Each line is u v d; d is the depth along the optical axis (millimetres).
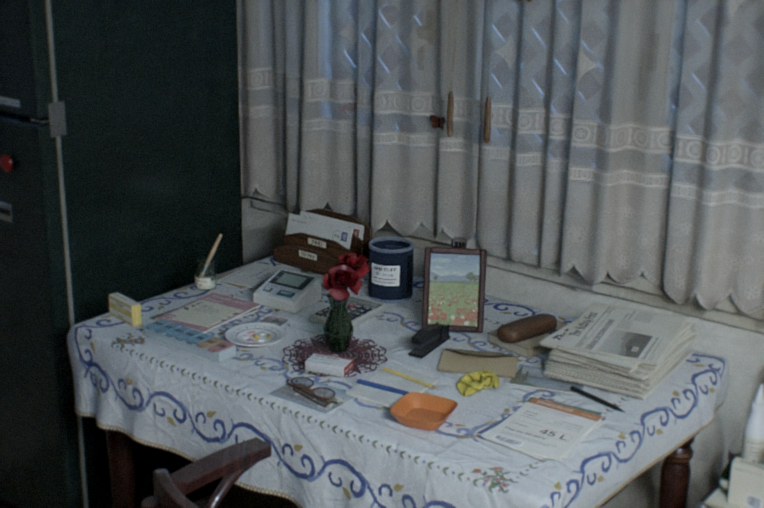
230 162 3221
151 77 2933
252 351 2533
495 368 2451
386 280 2806
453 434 2174
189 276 3185
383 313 2760
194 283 2942
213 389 2400
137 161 2953
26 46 2647
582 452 2114
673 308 2714
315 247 3052
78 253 2862
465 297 2648
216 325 2650
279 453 2316
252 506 3418
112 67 2828
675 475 2577
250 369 2442
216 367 2450
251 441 2288
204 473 2160
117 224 2943
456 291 2649
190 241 3161
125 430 2592
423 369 2455
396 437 2160
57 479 3010
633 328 2483
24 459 3086
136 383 2527
